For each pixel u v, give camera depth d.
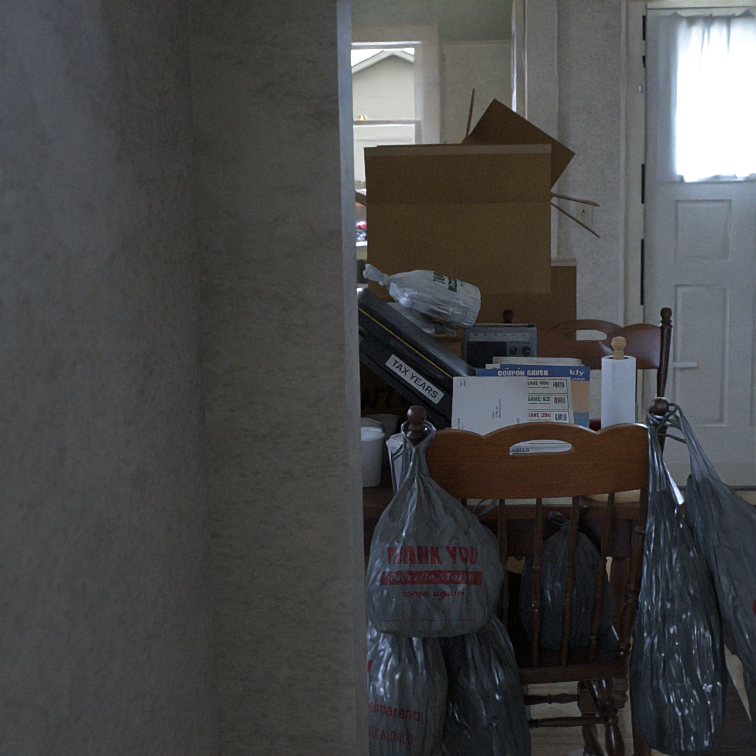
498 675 2.478
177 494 1.523
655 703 2.400
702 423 5.673
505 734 2.483
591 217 5.553
